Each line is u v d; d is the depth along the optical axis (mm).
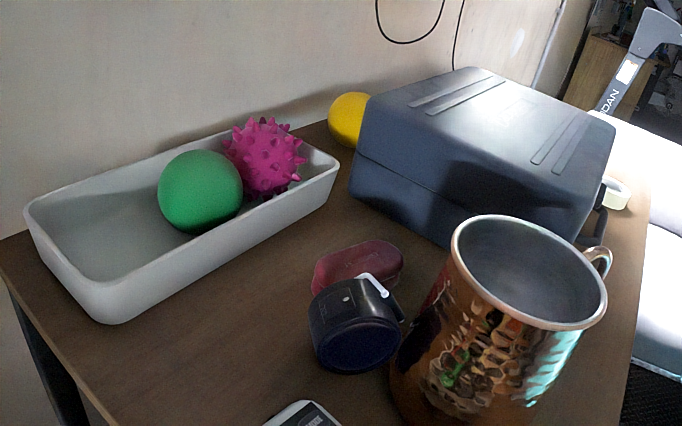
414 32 753
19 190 329
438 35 836
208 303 290
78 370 227
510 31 1207
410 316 316
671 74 5256
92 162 377
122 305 246
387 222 409
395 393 248
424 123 362
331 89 633
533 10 1312
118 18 335
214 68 444
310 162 414
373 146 393
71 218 301
